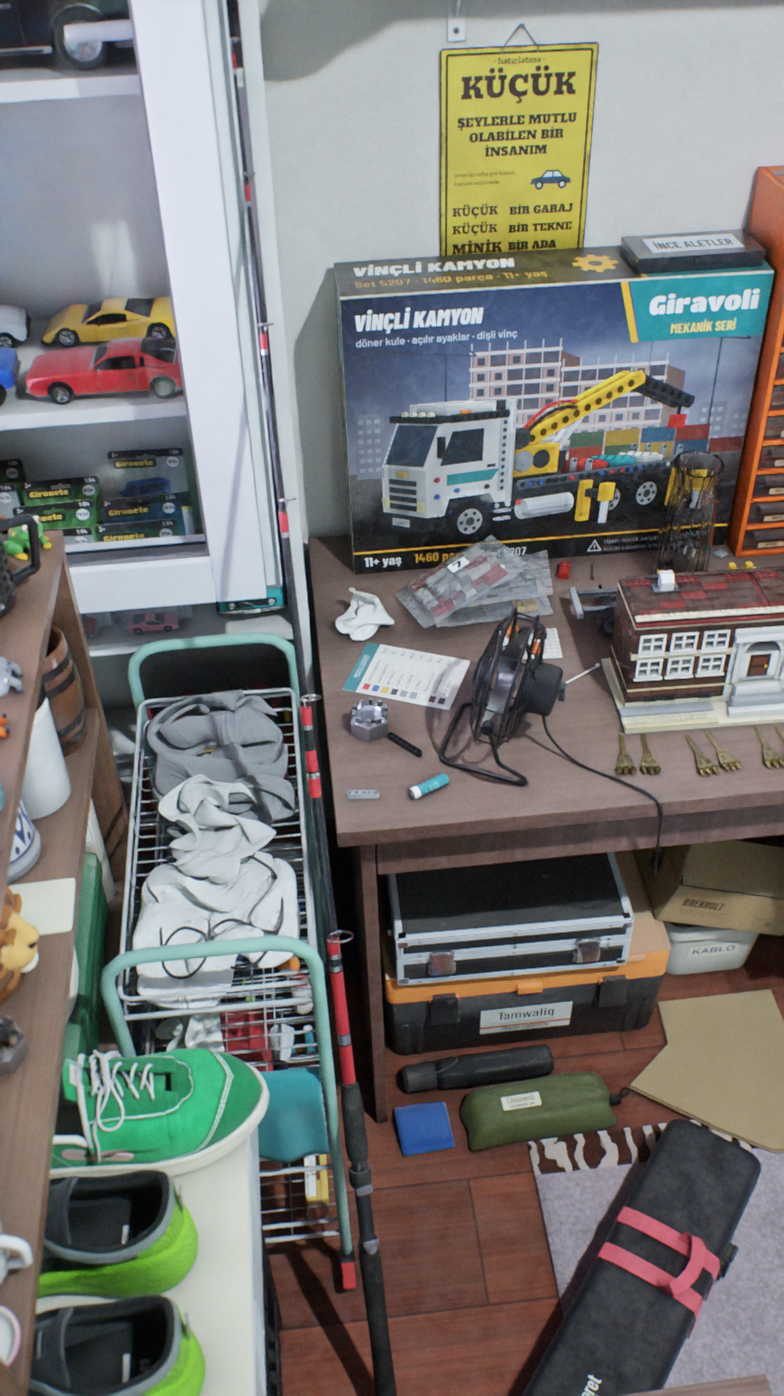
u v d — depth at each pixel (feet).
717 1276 5.490
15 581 3.942
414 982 6.041
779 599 4.873
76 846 4.188
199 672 6.679
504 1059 6.364
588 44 4.825
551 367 5.290
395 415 5.362
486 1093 6.201
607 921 5.875
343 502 6.129
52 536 4.251
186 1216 3.628
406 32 4.739
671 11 4.787
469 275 5.123
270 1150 4.861
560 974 6.206
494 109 4.953
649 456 5.641
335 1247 5.782
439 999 6.150
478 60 4.822
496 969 6.037
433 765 4.877
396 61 4.805
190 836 4.864
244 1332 3.565
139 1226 3.696
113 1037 4.793
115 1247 3.454
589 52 4.845
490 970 6.038
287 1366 5.371
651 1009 6.550
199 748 5.311
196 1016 4.880
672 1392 4.000
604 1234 5.776
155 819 6.127
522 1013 6.409
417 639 5.503
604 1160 6.066
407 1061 6.553
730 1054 6.495
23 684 3.634
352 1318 5.526
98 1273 3.525
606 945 5.986
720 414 5.534
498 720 4.858
